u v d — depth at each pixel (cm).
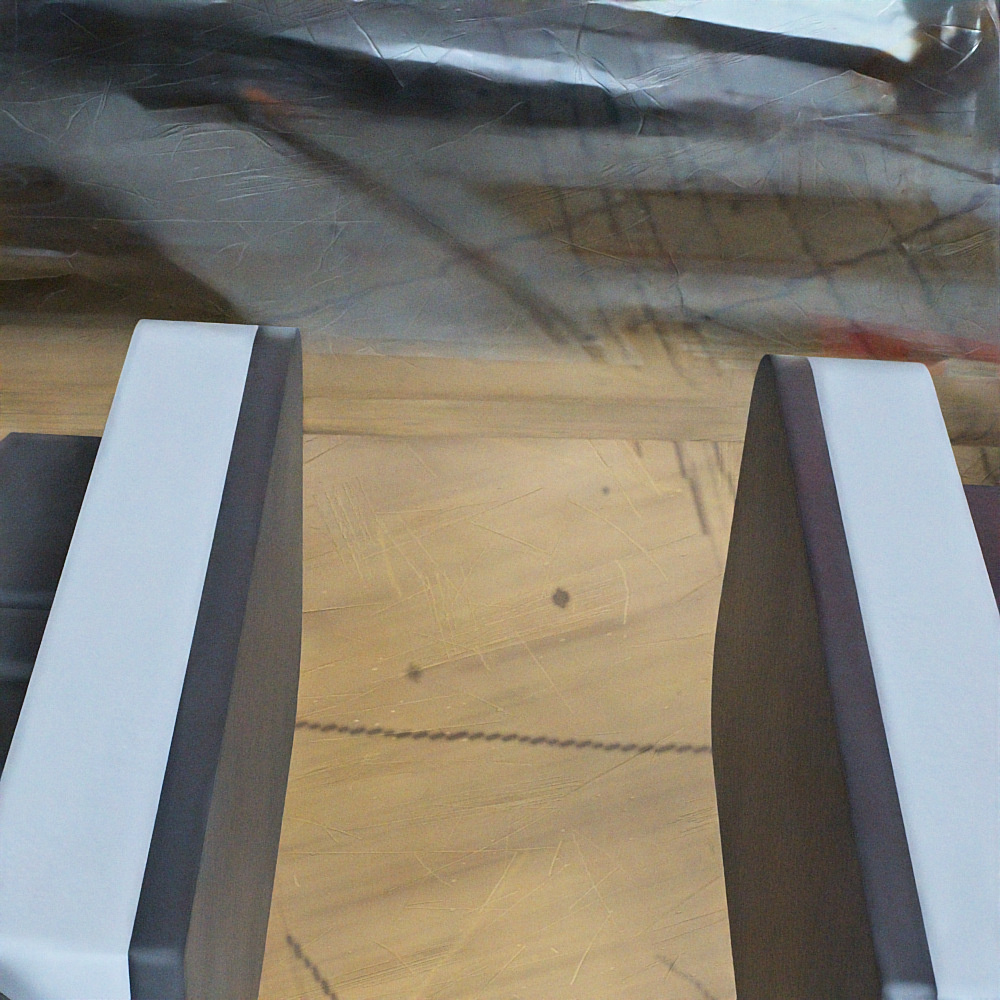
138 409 8.0
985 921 6.1
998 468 19.4
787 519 8.0
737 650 9.2
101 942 5.9
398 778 19.5
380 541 19.2
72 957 5.9
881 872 6.3
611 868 19.6
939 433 8.2
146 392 8.1
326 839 19.5
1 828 6.2
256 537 7.4
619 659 19.4
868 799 6.5
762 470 8.7
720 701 9.7
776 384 8.5
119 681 6.8
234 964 7.4
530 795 19.5
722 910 19.7
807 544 7.6
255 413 8.1
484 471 19.2
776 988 7.7
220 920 6.8
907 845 6.4
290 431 8.6
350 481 19.1
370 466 19.1
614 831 19.6
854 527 7.7
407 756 19.4
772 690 8.2
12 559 7.9
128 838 6.2
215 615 7.1
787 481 8.1
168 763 6.5
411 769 19.4
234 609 7.1
